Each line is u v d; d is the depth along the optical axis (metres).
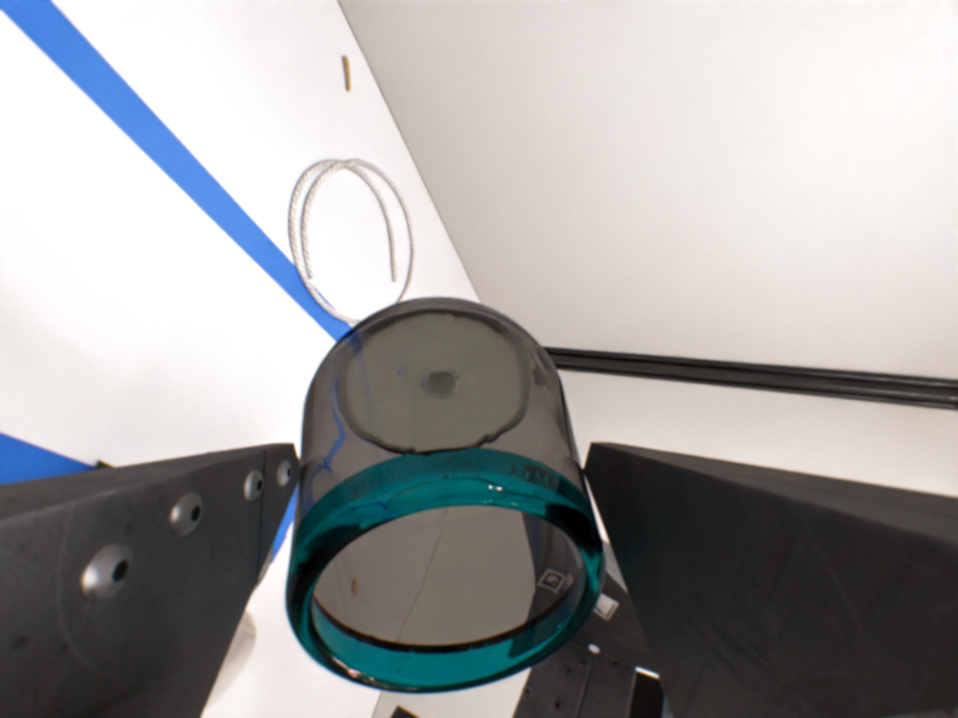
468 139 0.594
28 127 0.275
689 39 0.418
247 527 0.077
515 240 0.728
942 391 0.658
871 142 0.439
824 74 0.406
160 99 0.342
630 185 0.571
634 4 0.409
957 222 0.475
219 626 0.068
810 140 0.457
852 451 0.684
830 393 0.734
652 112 0.486
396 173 0.621
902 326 0.615
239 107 0.402
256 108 0.417
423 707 0.672
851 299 0.606
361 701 0.658
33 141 0.278
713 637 0.056
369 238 0.582
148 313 0.349
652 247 0.645
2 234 0.269
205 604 0.063
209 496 0.064
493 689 0.656
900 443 0.669
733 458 0.738
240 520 0.074
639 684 0.192
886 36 0.370
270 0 0.419
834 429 0.712
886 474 0.651
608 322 0.831
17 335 0.280
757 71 0.421
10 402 0.280
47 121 0.283
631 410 0.855
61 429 0.305
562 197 0.623
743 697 0.050
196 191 0.374
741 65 0.422
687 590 0.062
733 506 0.053
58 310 0.298
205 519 0.063
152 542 0.052
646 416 0.837
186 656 0.059
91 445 0.322
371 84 0.558
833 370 0.732
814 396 0.754
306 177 0.470
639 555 0.078
